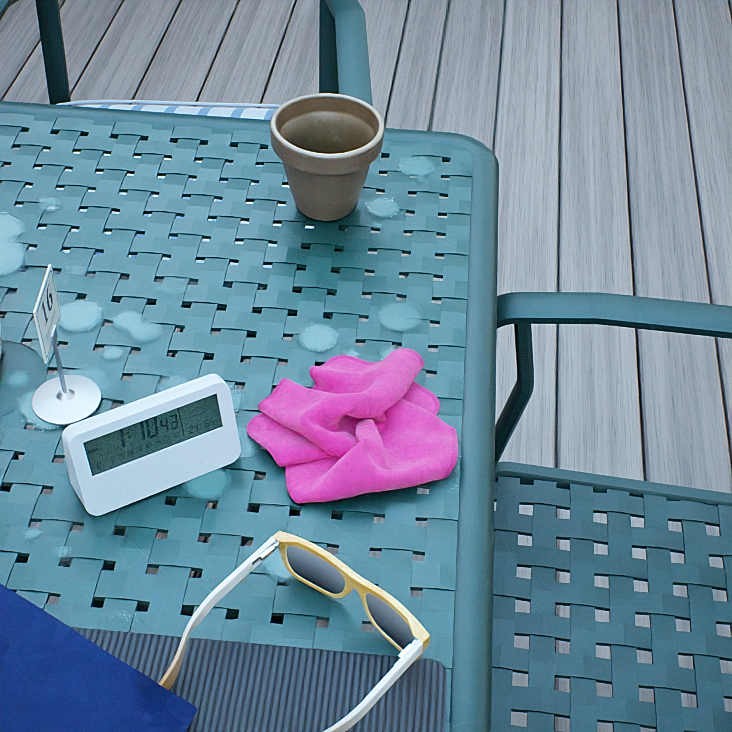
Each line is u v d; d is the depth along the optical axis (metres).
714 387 2.098
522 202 2.477
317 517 0.955
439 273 1.178
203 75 2.804
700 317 1.228
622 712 1.172
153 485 0.961
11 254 1.179
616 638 1.232
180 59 2.853
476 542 0.940
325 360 1.086
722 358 2.155
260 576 0.914
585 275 2.311
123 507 0.959
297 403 1.007
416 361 1.052
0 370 1.064
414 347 1.101
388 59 2.876
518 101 2.756
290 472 0.981
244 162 1.306
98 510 0.945
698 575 1.291
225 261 1.184
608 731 1.620
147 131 1.345
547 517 1.344
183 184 1.273
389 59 2.876
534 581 1.281
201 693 0.834
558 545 1.845
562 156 2.601
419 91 2.775
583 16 3.051
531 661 1.210
